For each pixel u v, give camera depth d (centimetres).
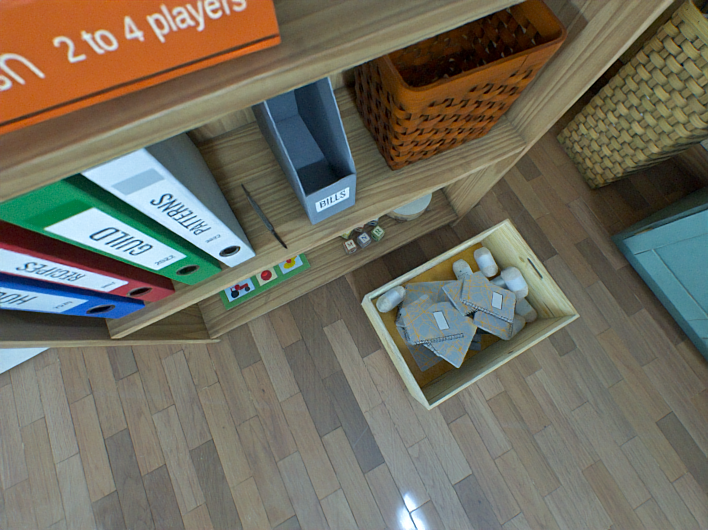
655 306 93.4
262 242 51.4
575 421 84.1
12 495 77.8
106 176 22.9
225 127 56.6
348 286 94.1
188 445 81.4
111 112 17.8
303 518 77.1
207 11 16.0
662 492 79.6
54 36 14.3
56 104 16.9
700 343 88.5
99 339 44.6
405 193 54.4
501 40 47.9
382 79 40.3
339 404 84.6
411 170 55.7
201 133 55.3
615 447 82.4
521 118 56.3
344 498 78.4
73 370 86.4
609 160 94.6
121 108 17.9
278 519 77.0
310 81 20.8
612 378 87.4
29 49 14.3
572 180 105.5
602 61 40.7
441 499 78.6
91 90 17.1
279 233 51.9
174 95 18.2
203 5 15.7
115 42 15.5
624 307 93.2
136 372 86.4
